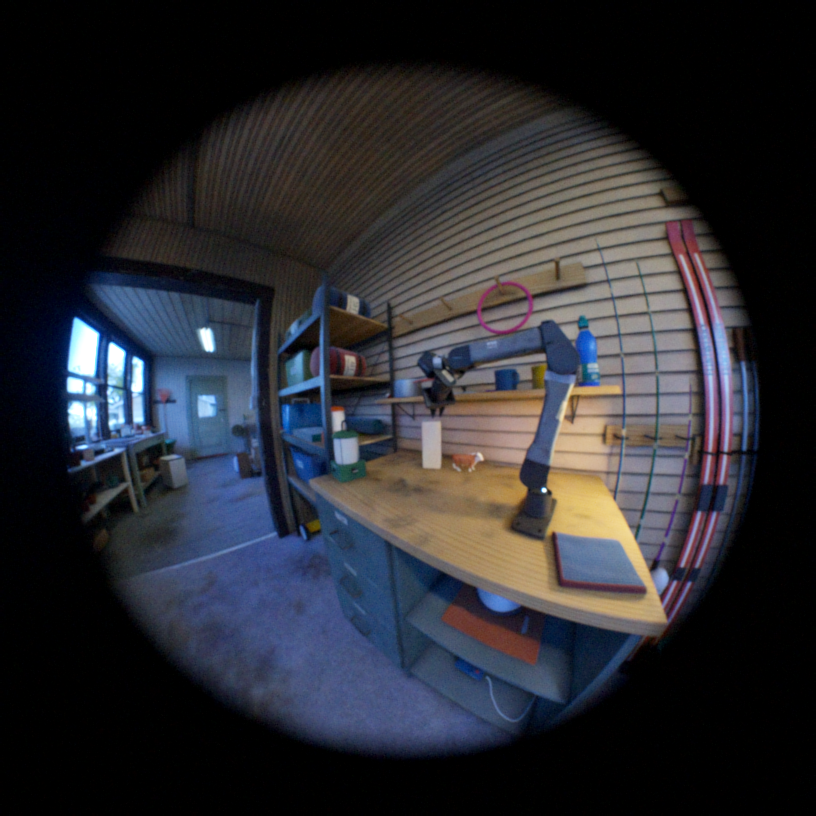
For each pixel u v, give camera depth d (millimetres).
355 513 473
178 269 744
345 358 989
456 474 706
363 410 1368
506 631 335
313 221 1066
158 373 2729
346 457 690
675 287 297
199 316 1904
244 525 1416
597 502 373
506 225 641
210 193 582
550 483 532
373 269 1232
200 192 542
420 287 976
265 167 576
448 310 852
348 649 552
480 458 697
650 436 393
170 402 2957
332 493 578
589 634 208
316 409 1391
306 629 621
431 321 919
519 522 359
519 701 260
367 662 499
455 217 790
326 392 784
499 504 462
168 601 477
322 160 633
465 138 550
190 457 3279
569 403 584
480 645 318
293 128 417
